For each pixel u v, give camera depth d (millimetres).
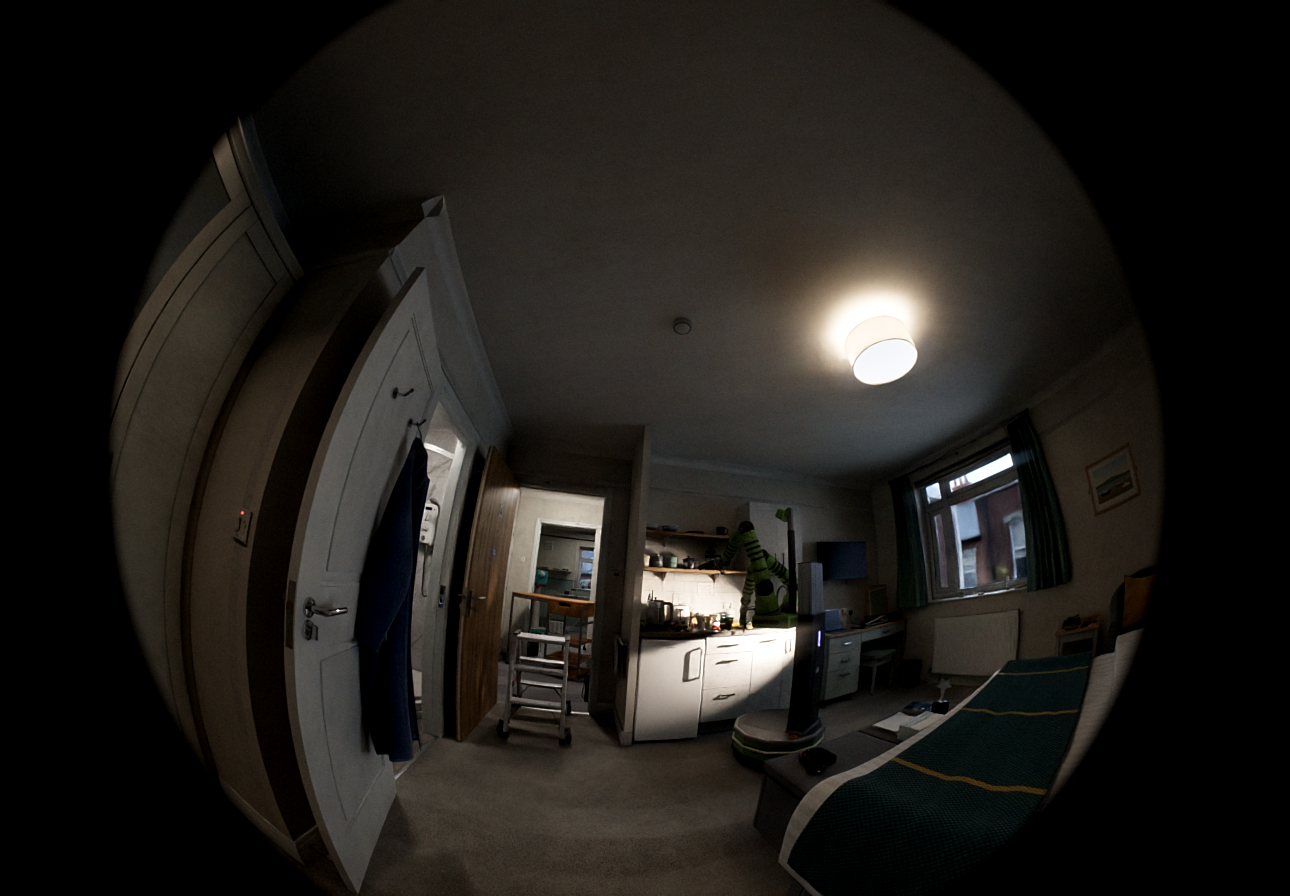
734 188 852
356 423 640
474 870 384
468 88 433
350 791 342
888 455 2734
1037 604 1043
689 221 1018
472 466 2042
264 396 507
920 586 2423
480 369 1927
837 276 1122
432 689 1426
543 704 1776
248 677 254
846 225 874
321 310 639
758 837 687
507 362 1929
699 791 1142
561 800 998
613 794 1110
